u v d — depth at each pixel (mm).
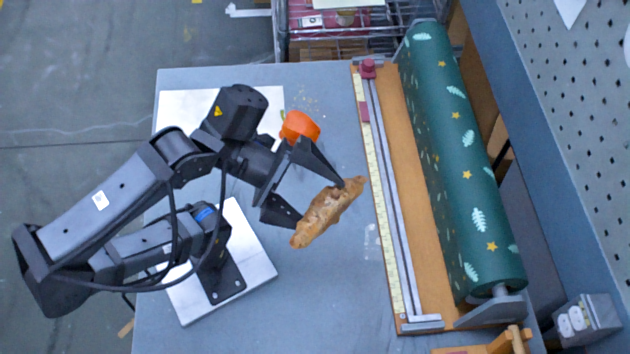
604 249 760
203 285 968
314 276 1011
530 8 928
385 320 969
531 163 959
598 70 747
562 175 857
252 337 945
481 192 930
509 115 1035
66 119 2313
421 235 1052
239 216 1059
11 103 2352
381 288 1002
